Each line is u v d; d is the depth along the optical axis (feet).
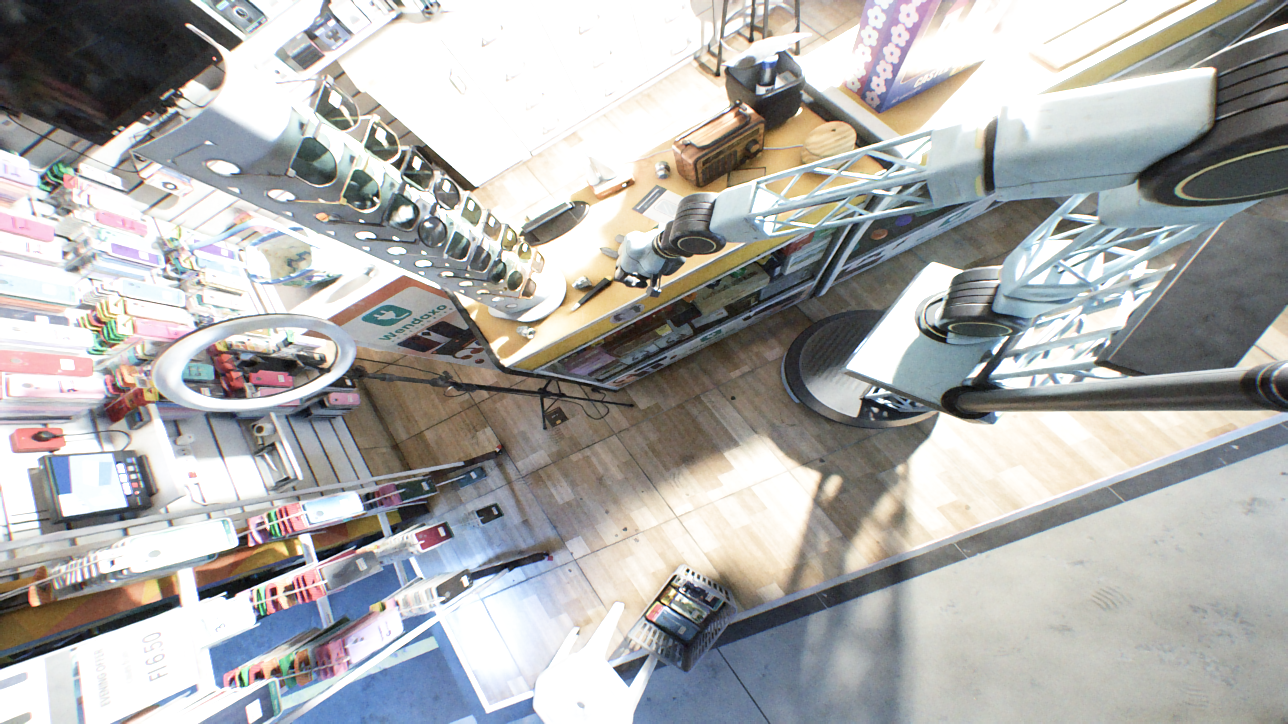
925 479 5.512
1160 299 1.730
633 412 6.652
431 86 5.828
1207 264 1.711
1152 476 4.942
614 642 6.141
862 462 5.729
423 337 4.438
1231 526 4.705
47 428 3.958
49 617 3.300
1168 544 4.811
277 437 5.526
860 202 3.396
